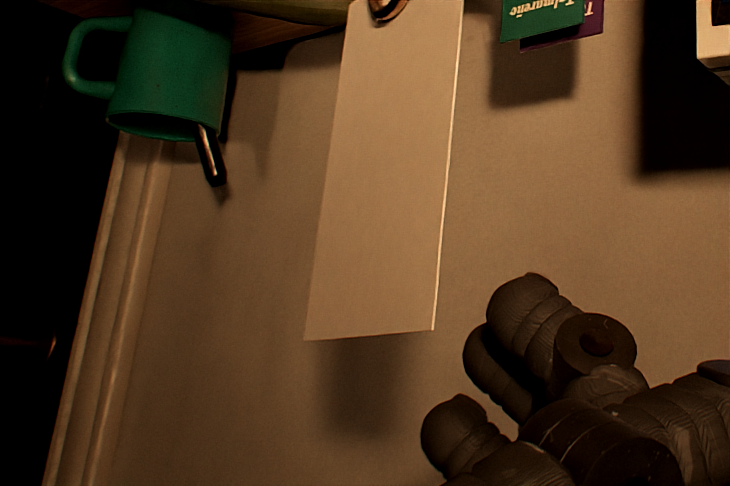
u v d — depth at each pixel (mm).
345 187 336
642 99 599
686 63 588
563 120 629
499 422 582
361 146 333
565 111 631
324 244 341
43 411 872
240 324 748
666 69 595
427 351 632
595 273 577
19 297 962
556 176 618
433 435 192
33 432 871
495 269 622
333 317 317
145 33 707
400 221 289
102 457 777
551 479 118
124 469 772
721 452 130
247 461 695
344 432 651
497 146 655
